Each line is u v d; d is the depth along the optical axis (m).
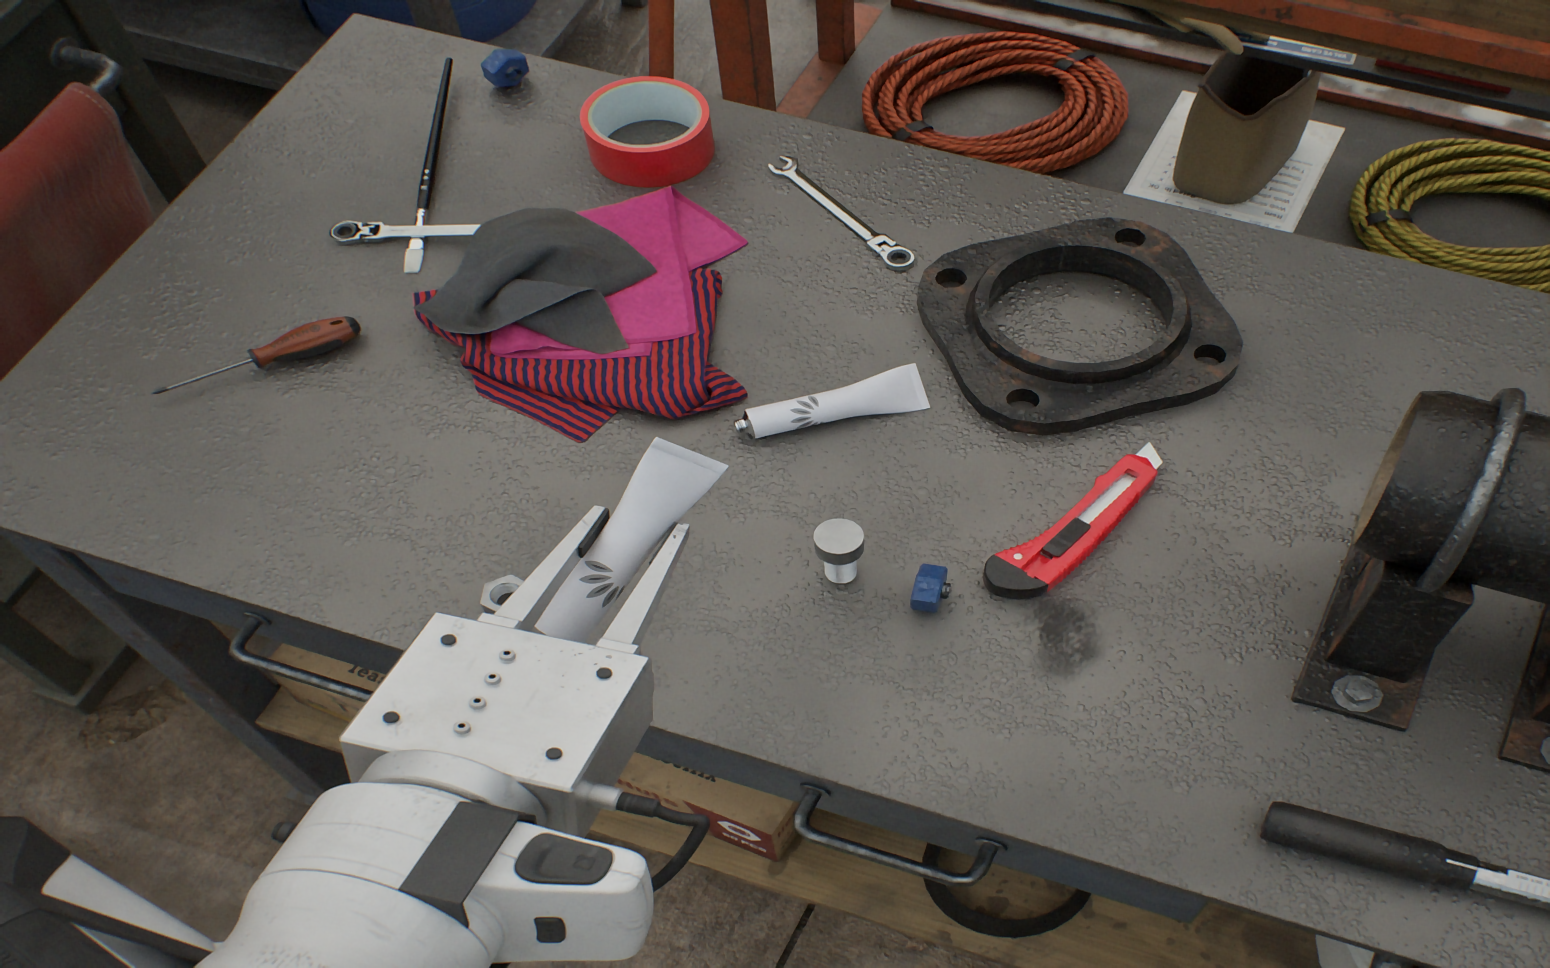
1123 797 1.062
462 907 0.599
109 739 1.982
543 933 0.635
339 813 0.627
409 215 1.332
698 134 1.317
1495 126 2.389
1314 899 1.025
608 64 2.603
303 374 1.247
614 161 1.323
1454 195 2.345
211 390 1.239
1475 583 0.981
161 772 1.963
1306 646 1.119
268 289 1.292
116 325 1.273
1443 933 1.013
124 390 1.240
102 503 1.186
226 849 1.911
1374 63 1.888
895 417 1.223
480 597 1.143
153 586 1.276
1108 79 2.424
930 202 1.337
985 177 1.351
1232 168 2.248
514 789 0.658
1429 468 0.938
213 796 1.946
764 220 1.328
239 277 1.298
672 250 1.301
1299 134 2.334
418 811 0.625
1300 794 1.062
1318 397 1.231
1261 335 1.262
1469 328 1.265
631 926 0.638
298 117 1.392
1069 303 1.280
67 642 2.057
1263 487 1.188
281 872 0.610
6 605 1.795
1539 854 1.040
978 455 1.204
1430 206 2.334
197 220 1.331
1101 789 1.065
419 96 1.405
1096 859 1.040
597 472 1.198
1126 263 1.268
